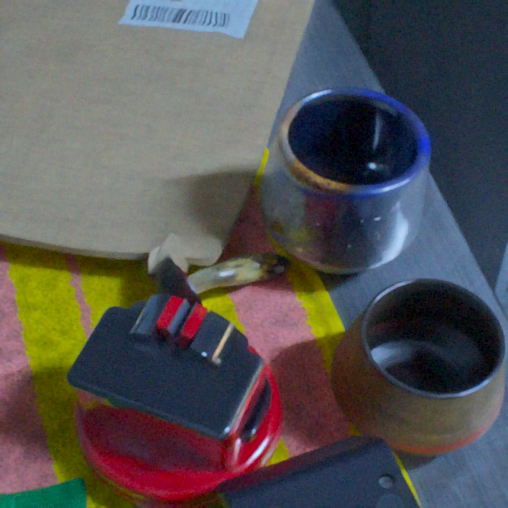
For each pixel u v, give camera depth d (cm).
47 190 54.7
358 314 51.7
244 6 64.1
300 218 48.3
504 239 137.0
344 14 164.8
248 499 38.5
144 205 54.1
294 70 61.4
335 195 46.5
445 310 47.6
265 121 58.1
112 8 64.3
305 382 49.1
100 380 42.8
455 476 46.6
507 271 142.4
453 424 43.5
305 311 51.4
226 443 42.1
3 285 52.7
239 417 42.1
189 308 43.9
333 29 63.4
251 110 58.6
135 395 42.3
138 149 57.0
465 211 148.1
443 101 144.4
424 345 49.3
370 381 43.5
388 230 48.5
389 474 39.2
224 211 53.6
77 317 51.5
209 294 52.1
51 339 50.8
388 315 48.3
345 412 45.5
